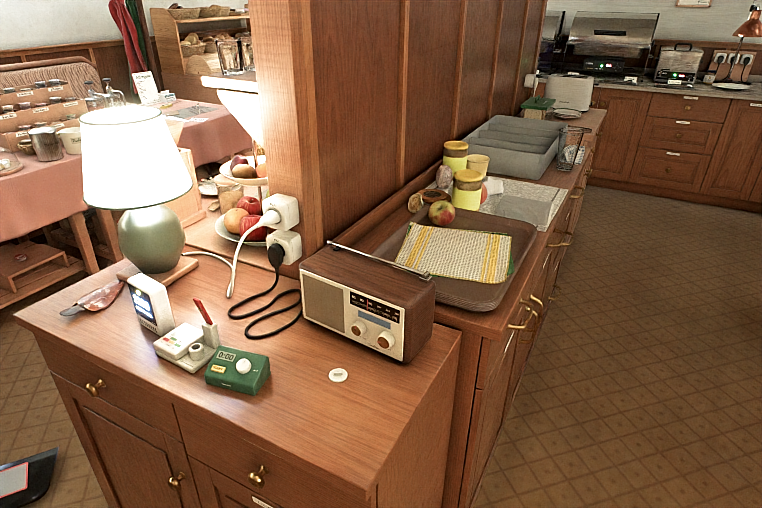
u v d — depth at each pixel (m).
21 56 3.240
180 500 1.148
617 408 1.963
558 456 1.762
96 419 1.172
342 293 0.927
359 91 1.224
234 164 1.295
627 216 3.607
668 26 3.931
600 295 2.682
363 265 0.967
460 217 1.428
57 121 2.682
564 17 4.039
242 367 0.862
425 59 1.536
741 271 2.914
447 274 1.134
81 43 3.542
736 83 3.653
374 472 0.726
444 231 1.332
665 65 3.657
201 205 1.513
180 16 3.956
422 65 1.527
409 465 0.897
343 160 1.235
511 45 2.417
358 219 1.386
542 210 1.487
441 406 1.022
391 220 1.459
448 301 1.046
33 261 2.510
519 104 2.896
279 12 0.913
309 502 0.840
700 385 2.078
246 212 1.355
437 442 1.073
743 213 3.663
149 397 0.965
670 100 3.571
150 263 1.145
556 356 2.238
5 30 3.145
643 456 1.763
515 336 1.434
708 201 3.794
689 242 3.243
